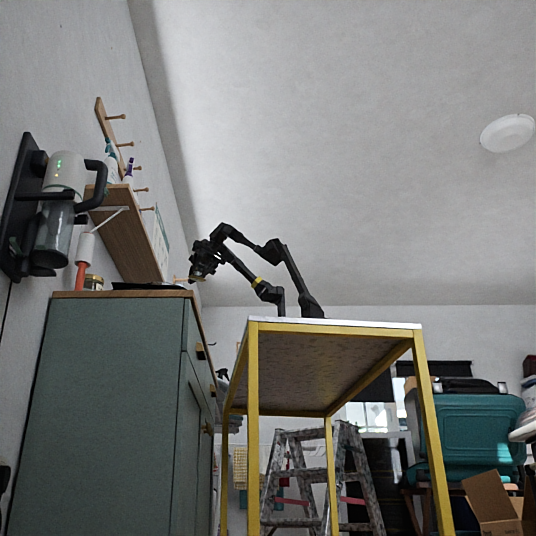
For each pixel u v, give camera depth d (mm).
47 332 1448
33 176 1370
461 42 2606
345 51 2671
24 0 1371
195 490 1600
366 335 1349
